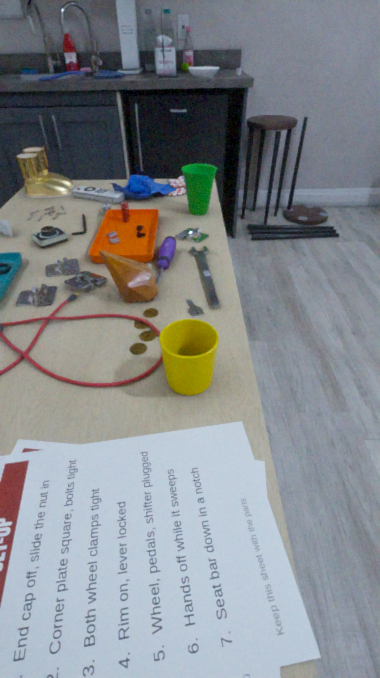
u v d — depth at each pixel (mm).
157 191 948
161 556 304
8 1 2042
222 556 303
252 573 294
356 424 1266
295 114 2425
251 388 448
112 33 2141
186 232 798
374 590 890
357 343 1594
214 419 413
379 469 1135
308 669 250
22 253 738
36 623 271
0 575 295
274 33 2140
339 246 2314
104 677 247
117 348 509
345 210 2775
